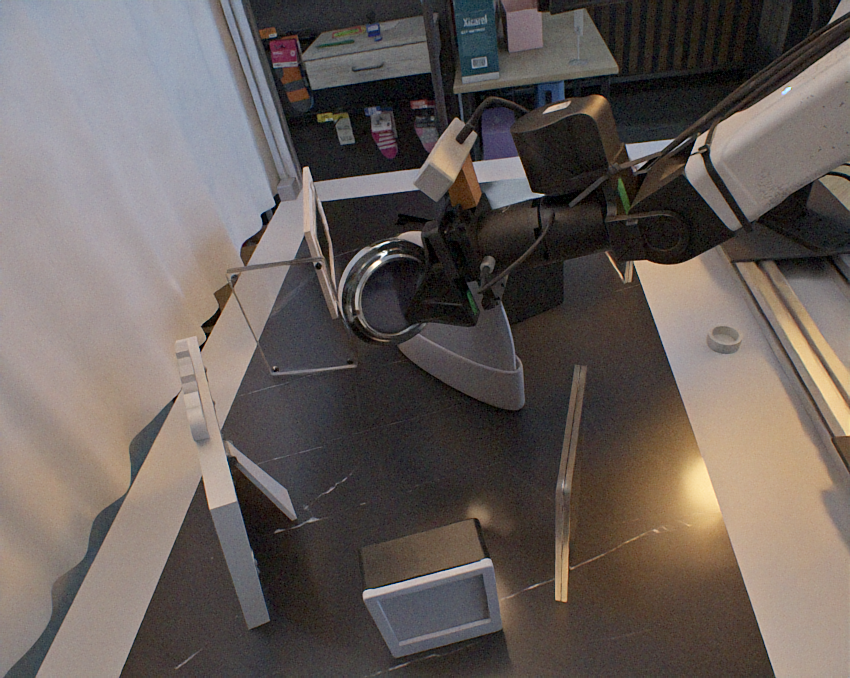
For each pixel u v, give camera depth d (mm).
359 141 2333
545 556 534
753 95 371
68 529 606
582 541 538
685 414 626
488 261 470
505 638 484
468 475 618
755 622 456
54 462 604
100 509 667
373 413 712
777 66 400
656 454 595
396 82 2156
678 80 3349
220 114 1006
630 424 630
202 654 518
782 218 765
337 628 516
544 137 400
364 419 707
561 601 499
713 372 665
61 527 595
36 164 588
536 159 414
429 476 626
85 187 681
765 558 494
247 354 847
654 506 551
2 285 559
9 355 540
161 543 620
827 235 731
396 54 1802
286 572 568
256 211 1136
